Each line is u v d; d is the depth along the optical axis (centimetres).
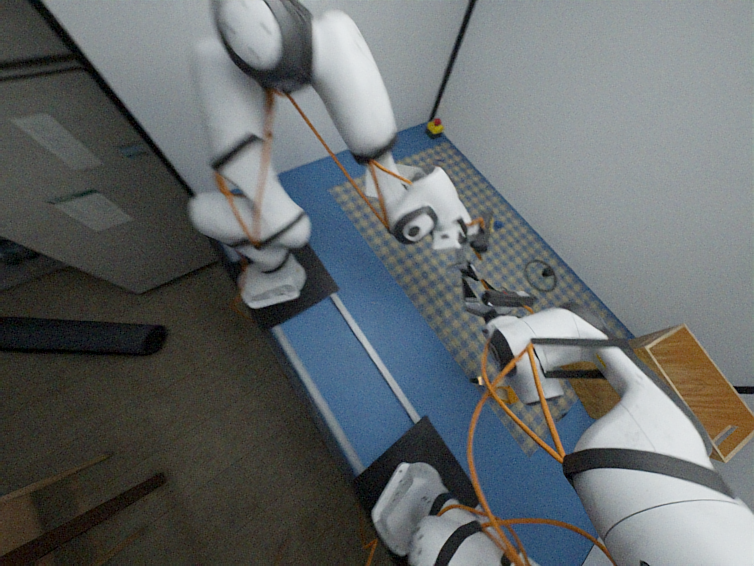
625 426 23.8
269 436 144.6
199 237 146.2
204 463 135.0
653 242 86.9
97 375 140.7
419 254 103.3
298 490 138.0
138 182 103.9
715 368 68.1
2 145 74.6
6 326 128.3
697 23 59.7
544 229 116.4
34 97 70.8
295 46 31.7
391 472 71.3
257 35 29.4
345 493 141.2
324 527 134.2
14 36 61.5
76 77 72.2
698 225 76.2
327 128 101.9
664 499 18.5
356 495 70.3
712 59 60.5
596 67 76.7
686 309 88.9
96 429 132.2
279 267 67.8
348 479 71.3
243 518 129.7
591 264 107.3
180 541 122.6
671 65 65.6
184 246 145.2
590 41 75.0
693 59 62.6
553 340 37.0
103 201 101.8
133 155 94.8
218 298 167.6
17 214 89.6
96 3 47.9
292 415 150.5
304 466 142.4
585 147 88.8
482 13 93.3
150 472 129.8
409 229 54.2
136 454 131.4
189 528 124.8
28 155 79.3
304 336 83.3
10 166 79.0
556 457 26.2
